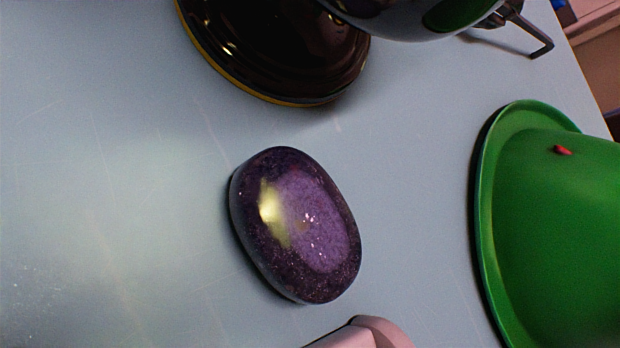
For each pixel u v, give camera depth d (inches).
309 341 7.67
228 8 7.82
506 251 10.74
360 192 9.21
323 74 8.77
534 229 10.34
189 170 7.26
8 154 5.89
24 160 5.98
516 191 11.04
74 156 6.34
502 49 14.21
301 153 7.42
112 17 7.20
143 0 7.59
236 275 7.25
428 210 10.23
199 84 7.77
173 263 6.73
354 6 5.18
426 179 10.47
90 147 6.50
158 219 6.78
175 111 7.39
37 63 6.38
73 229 6.09
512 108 12.97
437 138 11.10
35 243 5.80
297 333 7.58
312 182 7.23
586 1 73.10
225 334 6.89
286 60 8.24
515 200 10.93
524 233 10.48
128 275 6.34
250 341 7.08
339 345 7.09
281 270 6.66
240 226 6.81
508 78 13.93
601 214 9.55
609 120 39.04
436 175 10.71
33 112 6.19
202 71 7.87
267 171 6.88
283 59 8.21
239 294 7.19
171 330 6.46
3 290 5.48
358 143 9.54
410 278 9.37
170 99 7.40
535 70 15.14
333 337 7.52
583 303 9.57
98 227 6.28
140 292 6.37
